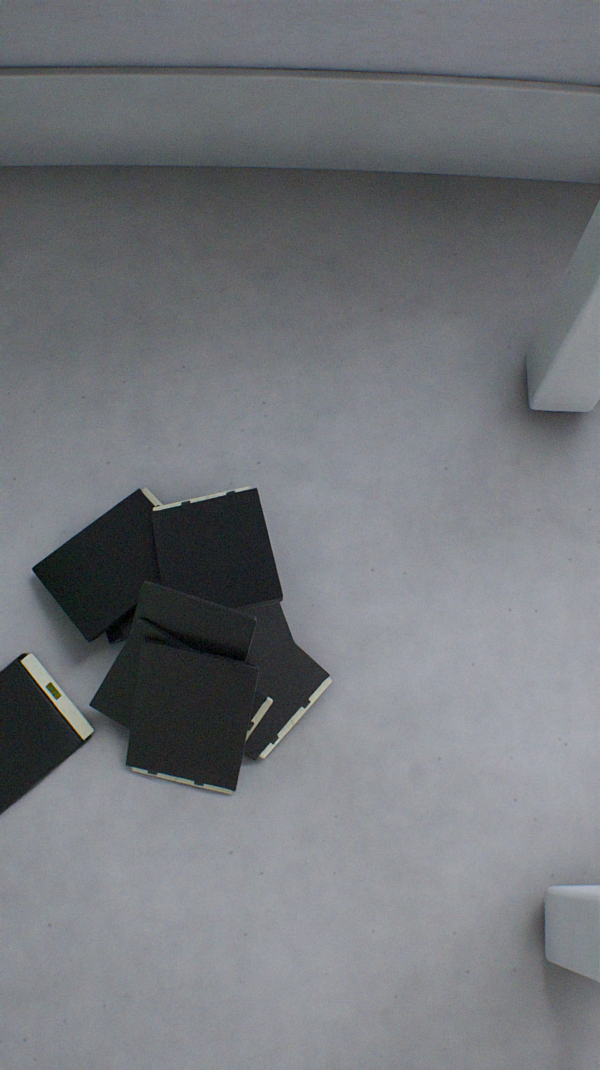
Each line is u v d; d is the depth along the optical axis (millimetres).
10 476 613
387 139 643
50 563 587
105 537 591
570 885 554
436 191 674
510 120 619
